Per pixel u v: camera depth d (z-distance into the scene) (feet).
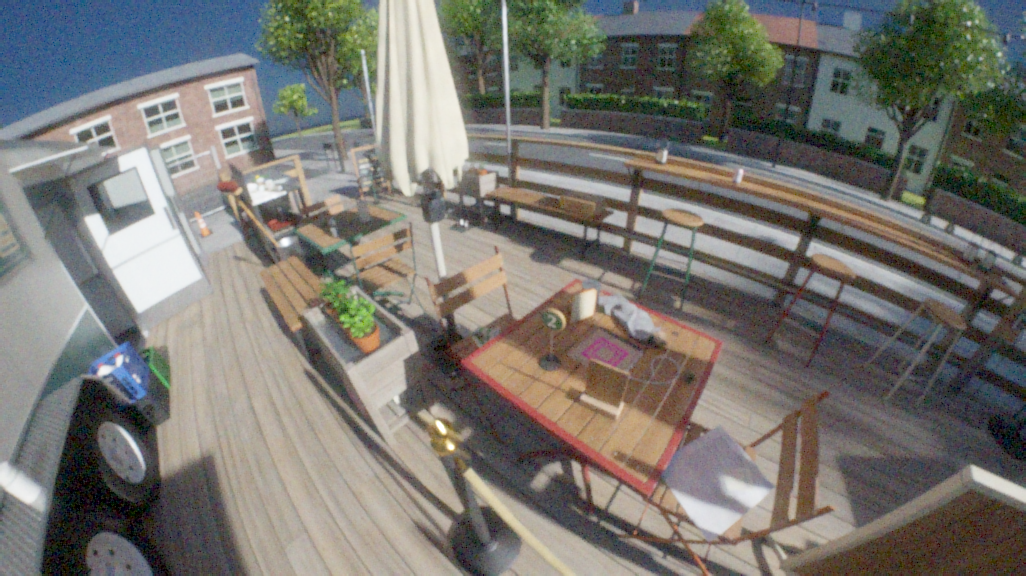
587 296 3.773
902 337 4.945
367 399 4.225
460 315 8.041
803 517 1.646
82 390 2.990
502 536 3.713
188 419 5.012
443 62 3.798
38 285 2.819
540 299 8.517
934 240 4.082
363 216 7.317
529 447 5.005
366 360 4.018
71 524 1.415
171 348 6.896
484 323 7.753
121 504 2.525
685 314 7.738
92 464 2.285
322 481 4.369
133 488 2.863
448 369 6.485
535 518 4.020
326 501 4.094
